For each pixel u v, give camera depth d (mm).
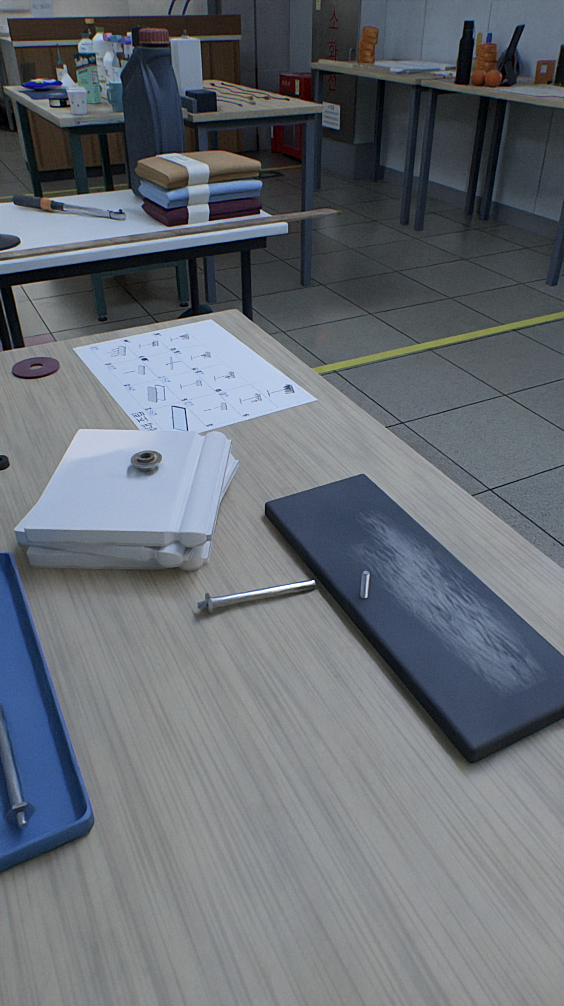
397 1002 346
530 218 4239
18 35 4829
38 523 582
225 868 400
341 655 527
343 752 460
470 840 412
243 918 378
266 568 607
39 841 397
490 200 4400
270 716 483
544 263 3768
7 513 672
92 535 578
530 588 585
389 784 441
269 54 6045
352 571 579
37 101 3008
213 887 391
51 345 989
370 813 426
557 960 361
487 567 607
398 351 2856
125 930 373
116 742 467
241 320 1062
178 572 603
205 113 2842
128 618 559
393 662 507
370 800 433
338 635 543
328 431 794
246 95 3322
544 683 485
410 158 4168
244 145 6346
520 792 437
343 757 457
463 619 535
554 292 3408
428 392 2567
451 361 2780
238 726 477
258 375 909
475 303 3292
